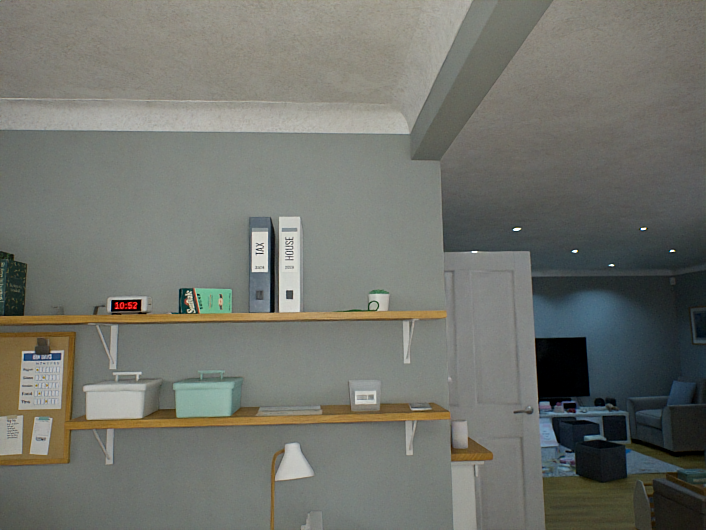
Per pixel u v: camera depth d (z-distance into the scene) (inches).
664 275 320.48
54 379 78.89
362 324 83.53
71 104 82.30
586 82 78.62
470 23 53.86
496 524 136.27
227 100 82.71
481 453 90.15
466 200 147.20
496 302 143.38
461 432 93.80
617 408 294.99
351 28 63.84
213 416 71.15
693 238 214.03
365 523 79.86
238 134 85.95
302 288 80.88
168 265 82.59
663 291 319.19
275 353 82.05
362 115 86.48
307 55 69.83
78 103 82.10
